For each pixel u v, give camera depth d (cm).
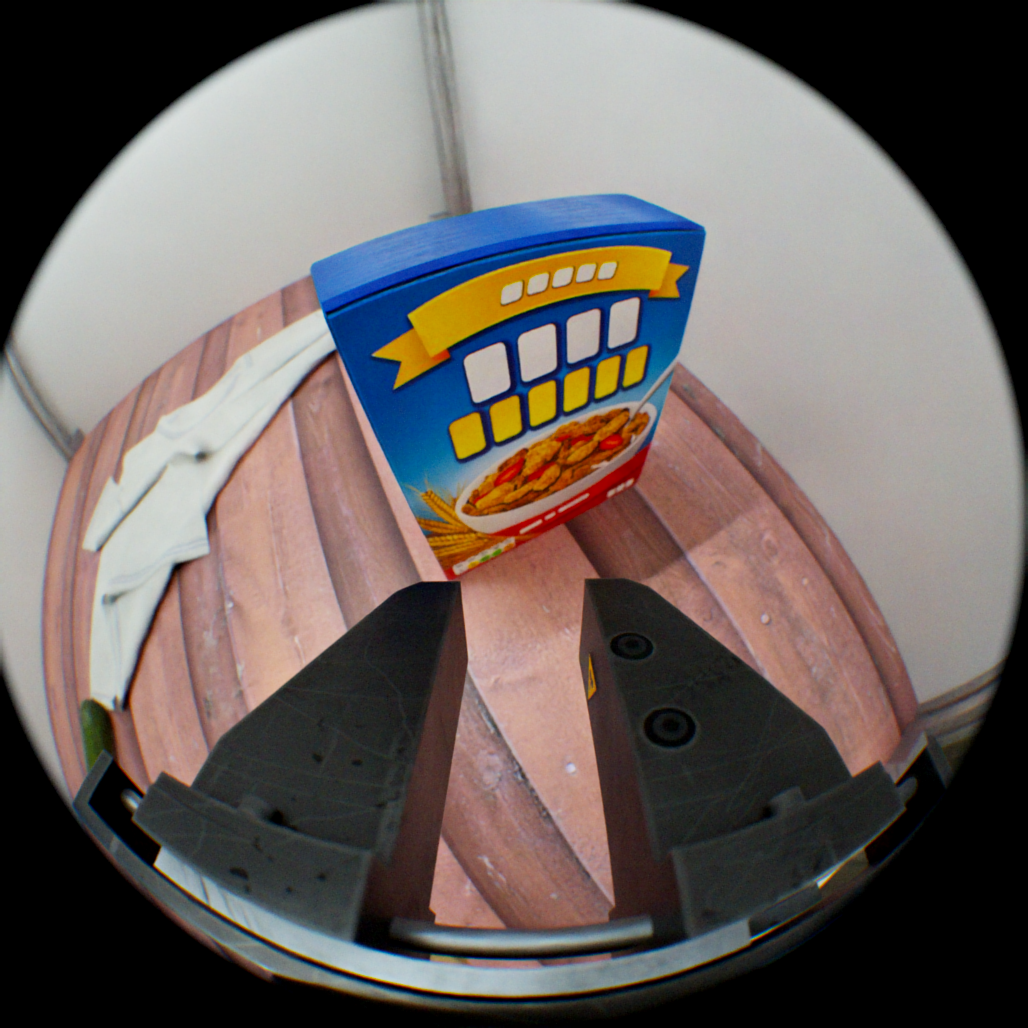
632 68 14.9
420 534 30.0
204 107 15.4
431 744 5.7
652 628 7.4
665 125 19.0
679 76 12.4
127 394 51.4
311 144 37.6
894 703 17.7
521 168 41.0
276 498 32.9
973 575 10.6
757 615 24.6
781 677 21.9
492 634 25.9
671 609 8.0
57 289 19.6
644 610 8.0
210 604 27.8
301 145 36.7
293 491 33.1
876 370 16.8
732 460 31.6
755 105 9.9
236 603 27.8
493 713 23.2
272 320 51.8
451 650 8.0
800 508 28.6
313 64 20.5
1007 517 6.1
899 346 13.6
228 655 25.4
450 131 44.9
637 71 14.9
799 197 14.2
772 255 20.4
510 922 14.8
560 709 23.0
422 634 7.6
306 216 49.9
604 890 15.8
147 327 45.5
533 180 40.9
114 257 28.4
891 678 19.0
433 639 7.4
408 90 35.1
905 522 18.2
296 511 32.0
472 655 25.2
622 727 5.3
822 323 19.7
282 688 5.9
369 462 34.0
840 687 20.3
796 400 26.1
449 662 7.7
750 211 19.3
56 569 30.8
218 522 32.1
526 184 42.8
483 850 18.2
